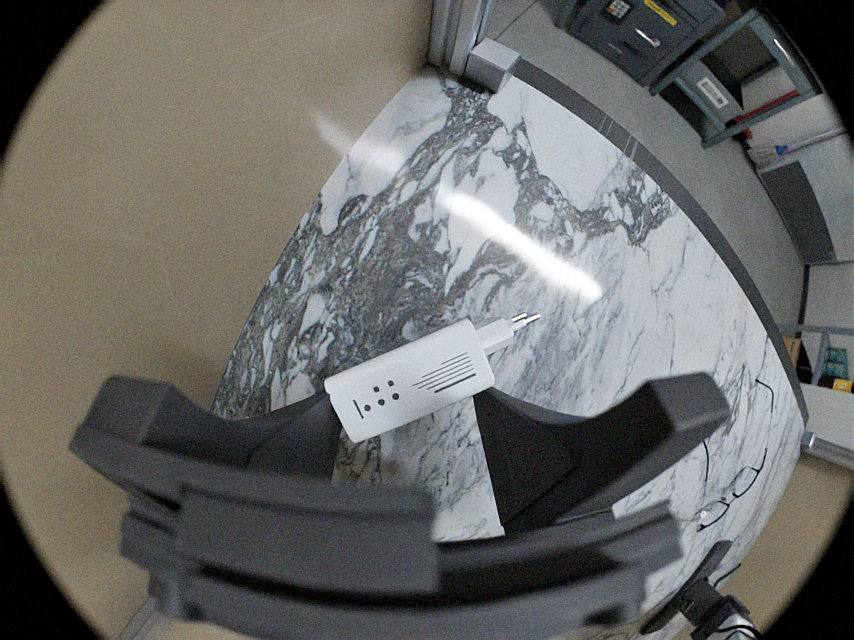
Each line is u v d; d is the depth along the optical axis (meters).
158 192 0.063
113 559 0.073
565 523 0.064
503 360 0.185
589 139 0.184
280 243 0.165
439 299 0.181
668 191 0.193
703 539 0.217
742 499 0.221
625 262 0.189
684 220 0.192
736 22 0.281
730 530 0.224
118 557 0.079
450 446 0.185
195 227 0.090
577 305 0.187
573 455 0.060
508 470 0.099
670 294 0.193
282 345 0.176
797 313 1.087
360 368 0.122
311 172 0.149
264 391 0.176
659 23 0.556
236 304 0.152
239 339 0.174
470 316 0.183
